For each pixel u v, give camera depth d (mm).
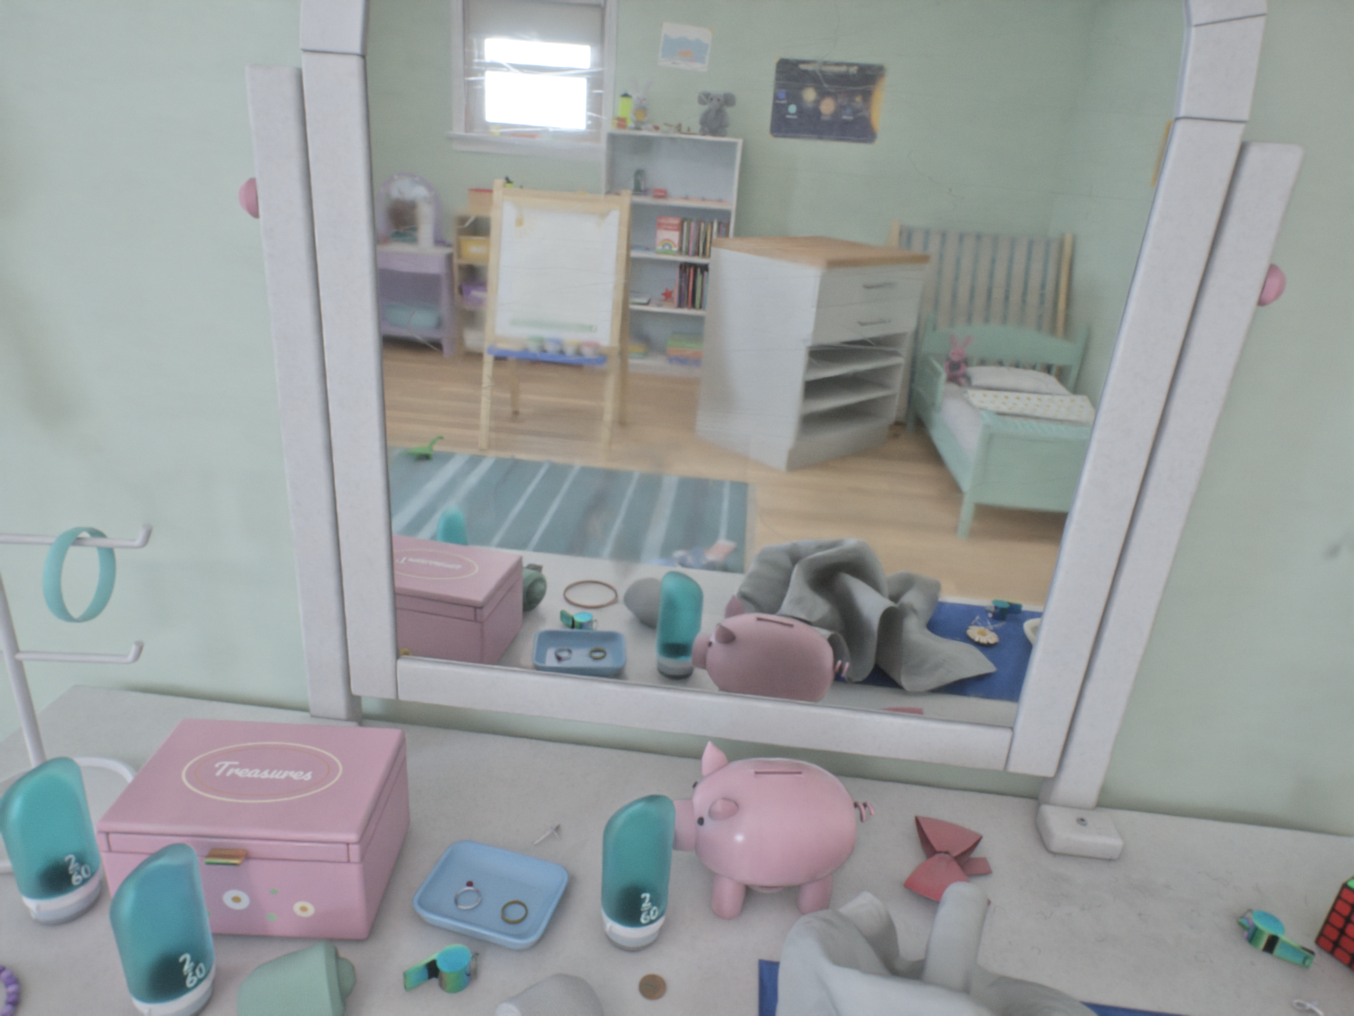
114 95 671
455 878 666
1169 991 627
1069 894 703
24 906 622
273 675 861
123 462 788
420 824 721
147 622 851
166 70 660
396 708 863
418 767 784
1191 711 785
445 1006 575
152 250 713
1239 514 713
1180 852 756
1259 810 817
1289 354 664
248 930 604
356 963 599
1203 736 793
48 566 589
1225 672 767
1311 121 605
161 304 730
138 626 854
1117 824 783
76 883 603
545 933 633
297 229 642
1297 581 730
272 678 863
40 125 684
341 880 588
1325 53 590
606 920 620
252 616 838
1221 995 627
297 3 635
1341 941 657
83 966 582
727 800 620
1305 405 677
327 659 783
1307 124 606
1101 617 707
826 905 661
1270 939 675
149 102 670
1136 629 701
